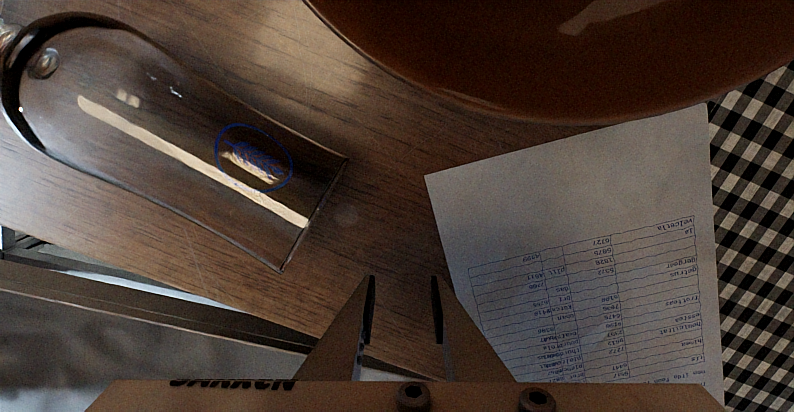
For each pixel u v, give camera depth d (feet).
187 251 0.803
